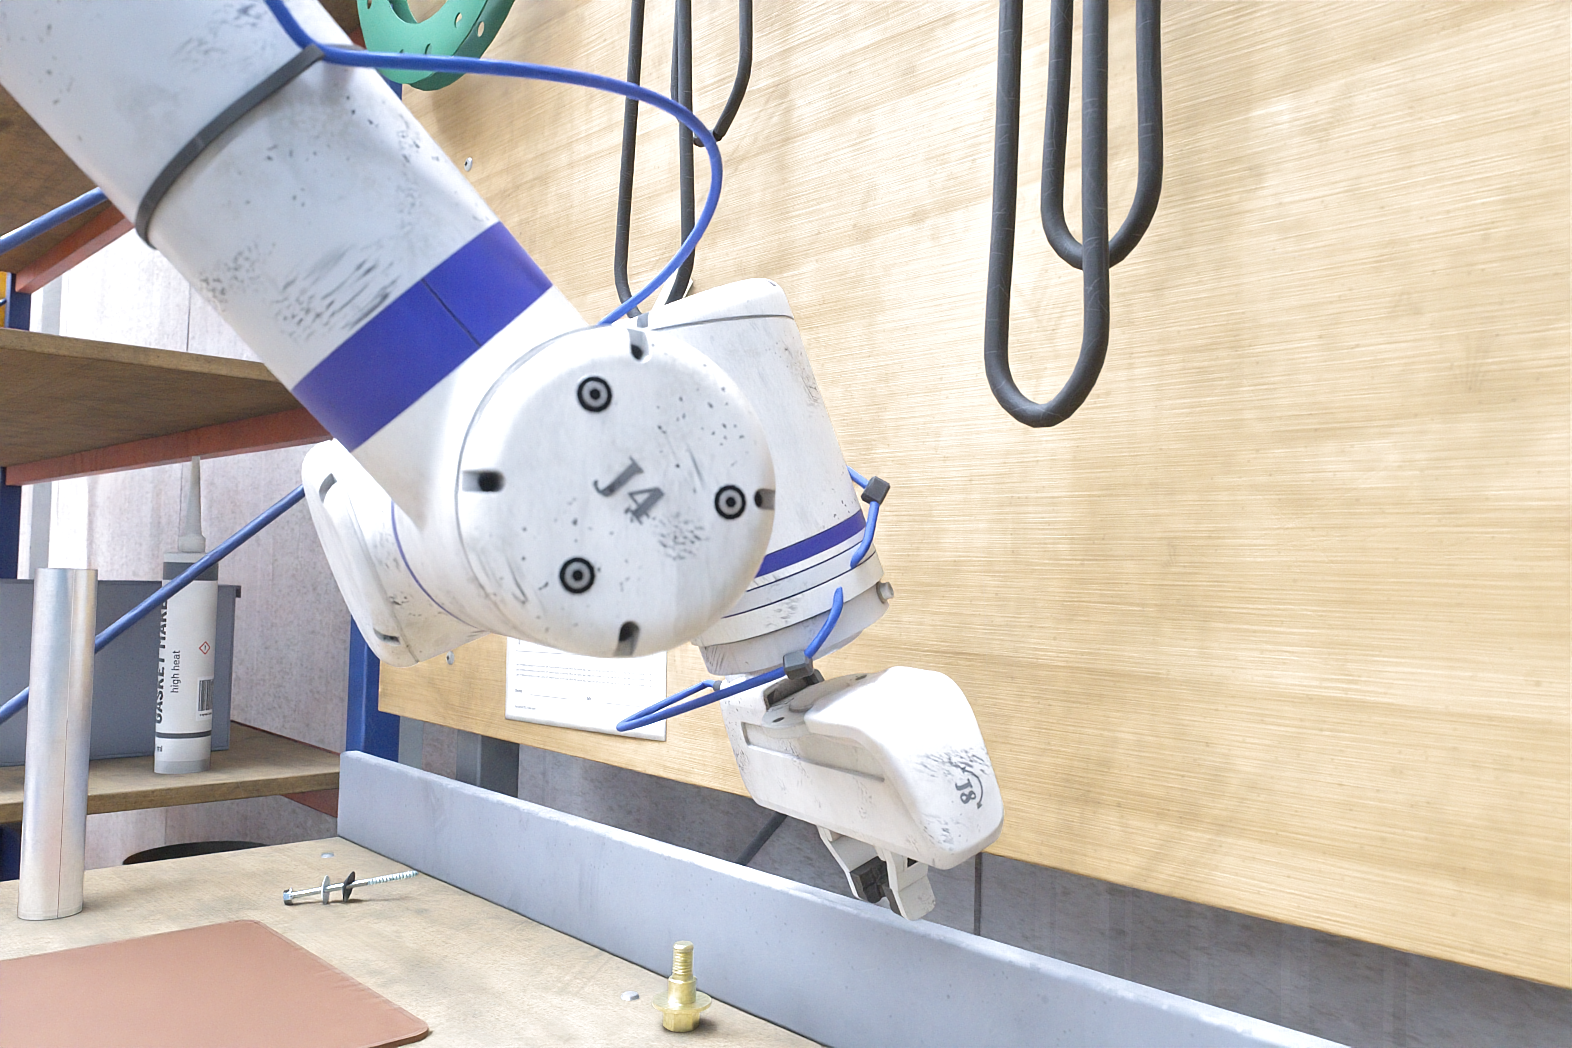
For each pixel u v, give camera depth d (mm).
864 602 562
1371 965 734
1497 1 468
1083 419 595
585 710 892
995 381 529
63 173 1838
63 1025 666
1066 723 594
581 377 349
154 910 898
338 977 754
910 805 509
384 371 356
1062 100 561
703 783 794
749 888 724
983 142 648
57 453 2120
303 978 751
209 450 1592
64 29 323
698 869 759
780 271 761
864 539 560
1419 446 481
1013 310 629
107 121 333
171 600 1186
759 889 718
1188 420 554
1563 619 442
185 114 331
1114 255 536
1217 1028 508
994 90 644
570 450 347
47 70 329
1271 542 523
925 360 671
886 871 623
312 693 1909
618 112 900
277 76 334
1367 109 502
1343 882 495
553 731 927
